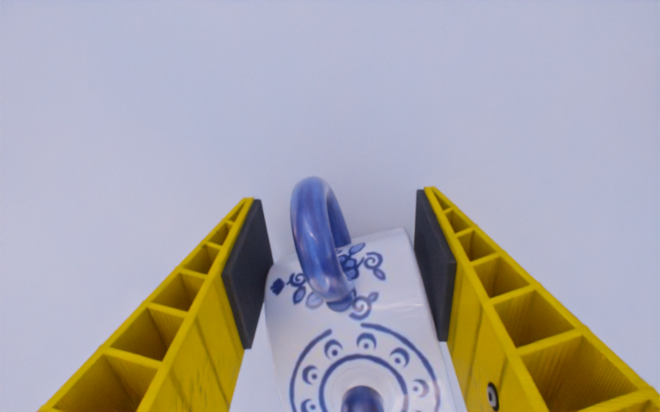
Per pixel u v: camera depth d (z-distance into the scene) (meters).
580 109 0.099
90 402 0.051
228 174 0.113
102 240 0.121
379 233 0.103
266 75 0.107
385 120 0.105
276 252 0.115
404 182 0.107
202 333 0.060
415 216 0.098
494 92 0.101
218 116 0.110
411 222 0.109
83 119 0.116
